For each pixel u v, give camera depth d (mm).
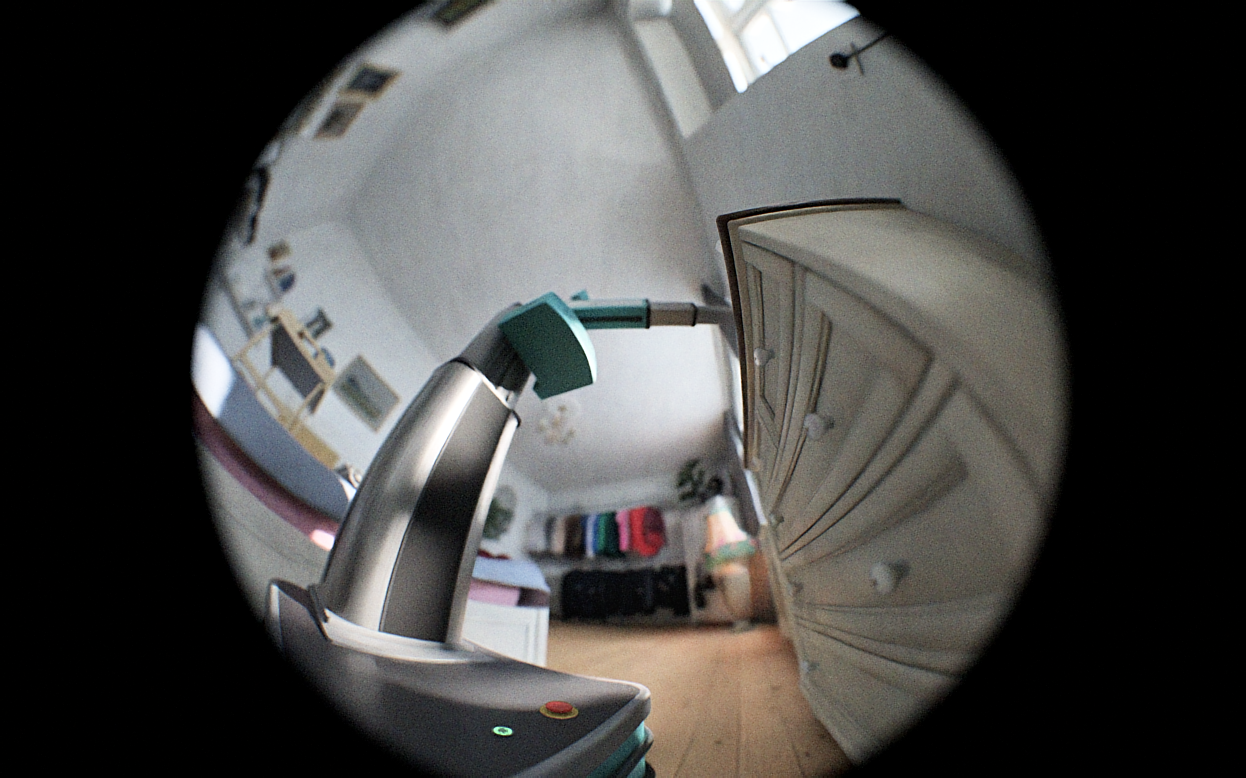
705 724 255
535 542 3760
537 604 883
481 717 75
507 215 1629
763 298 316
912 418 94
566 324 705
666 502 3842
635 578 2845
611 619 2874
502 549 3378
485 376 608
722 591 1726
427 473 362
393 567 219
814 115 263
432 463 380
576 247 1894
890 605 93
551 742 66
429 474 365
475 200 1483
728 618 1798
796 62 165
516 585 762
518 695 145
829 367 200
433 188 1306
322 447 1014
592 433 3633
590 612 2676
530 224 1714
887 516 118
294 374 372
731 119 573
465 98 805
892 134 131
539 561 3997
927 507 80
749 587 1667
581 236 1831
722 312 866
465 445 479
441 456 407
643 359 2744
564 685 205
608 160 1401
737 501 2858
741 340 429
